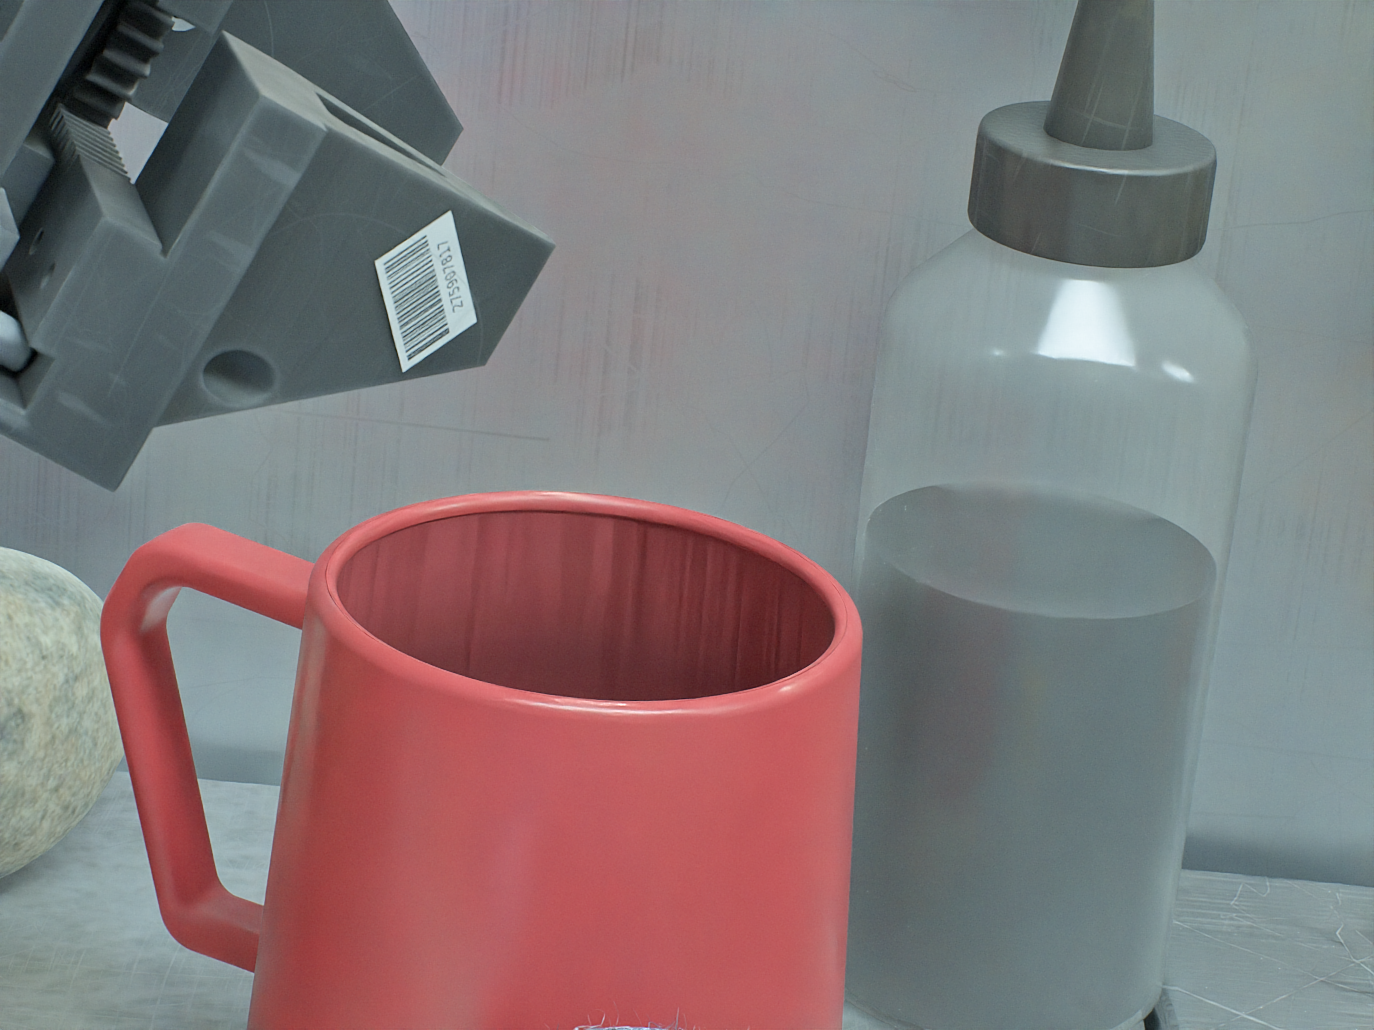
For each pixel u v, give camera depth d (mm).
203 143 438
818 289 729
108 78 471
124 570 622
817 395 736
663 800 559
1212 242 725
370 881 571
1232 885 750
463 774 559
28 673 681
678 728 556
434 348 462
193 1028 665
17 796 685
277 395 449
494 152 720
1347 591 749
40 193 458
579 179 722
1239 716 758
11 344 437
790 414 737
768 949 577
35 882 706
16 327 438
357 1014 577
